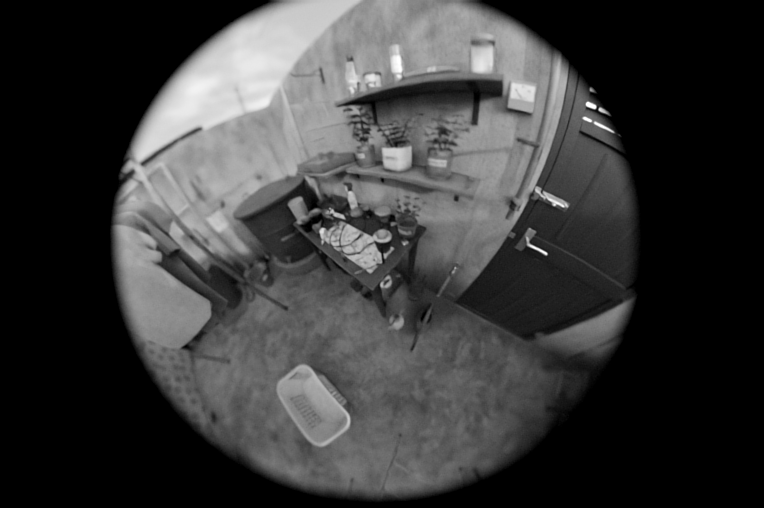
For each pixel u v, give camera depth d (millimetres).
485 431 354
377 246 741
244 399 586
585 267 264
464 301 1092
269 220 1113
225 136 897
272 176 1617
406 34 213
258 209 972
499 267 666
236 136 998
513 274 627
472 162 471
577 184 209
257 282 1412
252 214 971
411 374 844
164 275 186
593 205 181
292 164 1699
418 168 608
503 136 323
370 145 679
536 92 142
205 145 762
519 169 352
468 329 1015
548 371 471
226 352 910
